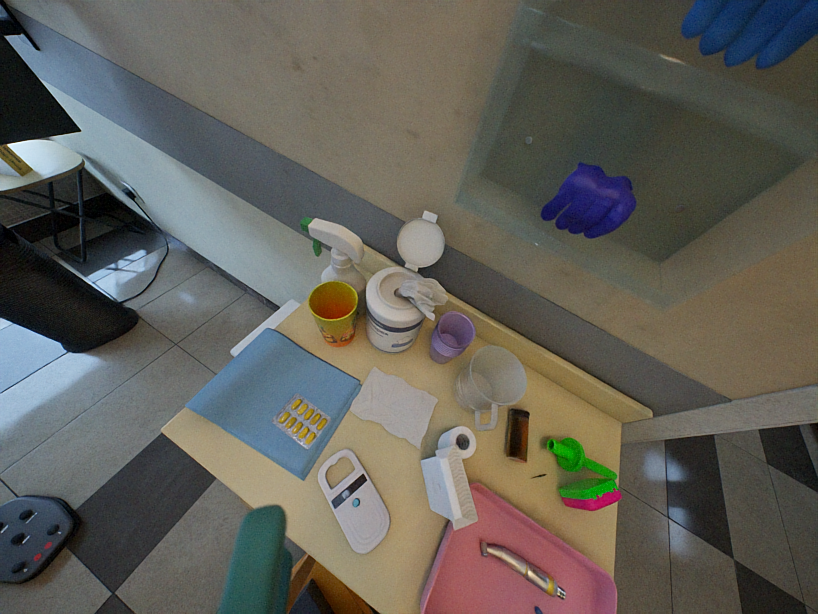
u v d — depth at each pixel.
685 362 0.397
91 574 0.815
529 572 0.362
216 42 0.431
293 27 0.352
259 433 0.409
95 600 0.790
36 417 0.997
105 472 0.948
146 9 0.458
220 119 0.560
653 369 0.432
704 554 1.161
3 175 1.055
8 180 1.046
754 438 1.545
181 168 0.813
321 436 0.423
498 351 0.579
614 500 0.391
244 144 0.572
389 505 0.392
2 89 0.603
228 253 1.155
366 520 0.368
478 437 0.470
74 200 1.435
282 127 0.486
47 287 0.927
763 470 1.441
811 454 1.558
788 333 0.305
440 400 0.494
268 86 0.439
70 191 1.406
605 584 0.368
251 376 0.434
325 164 0.495
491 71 0.279
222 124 0.563
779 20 0.142
